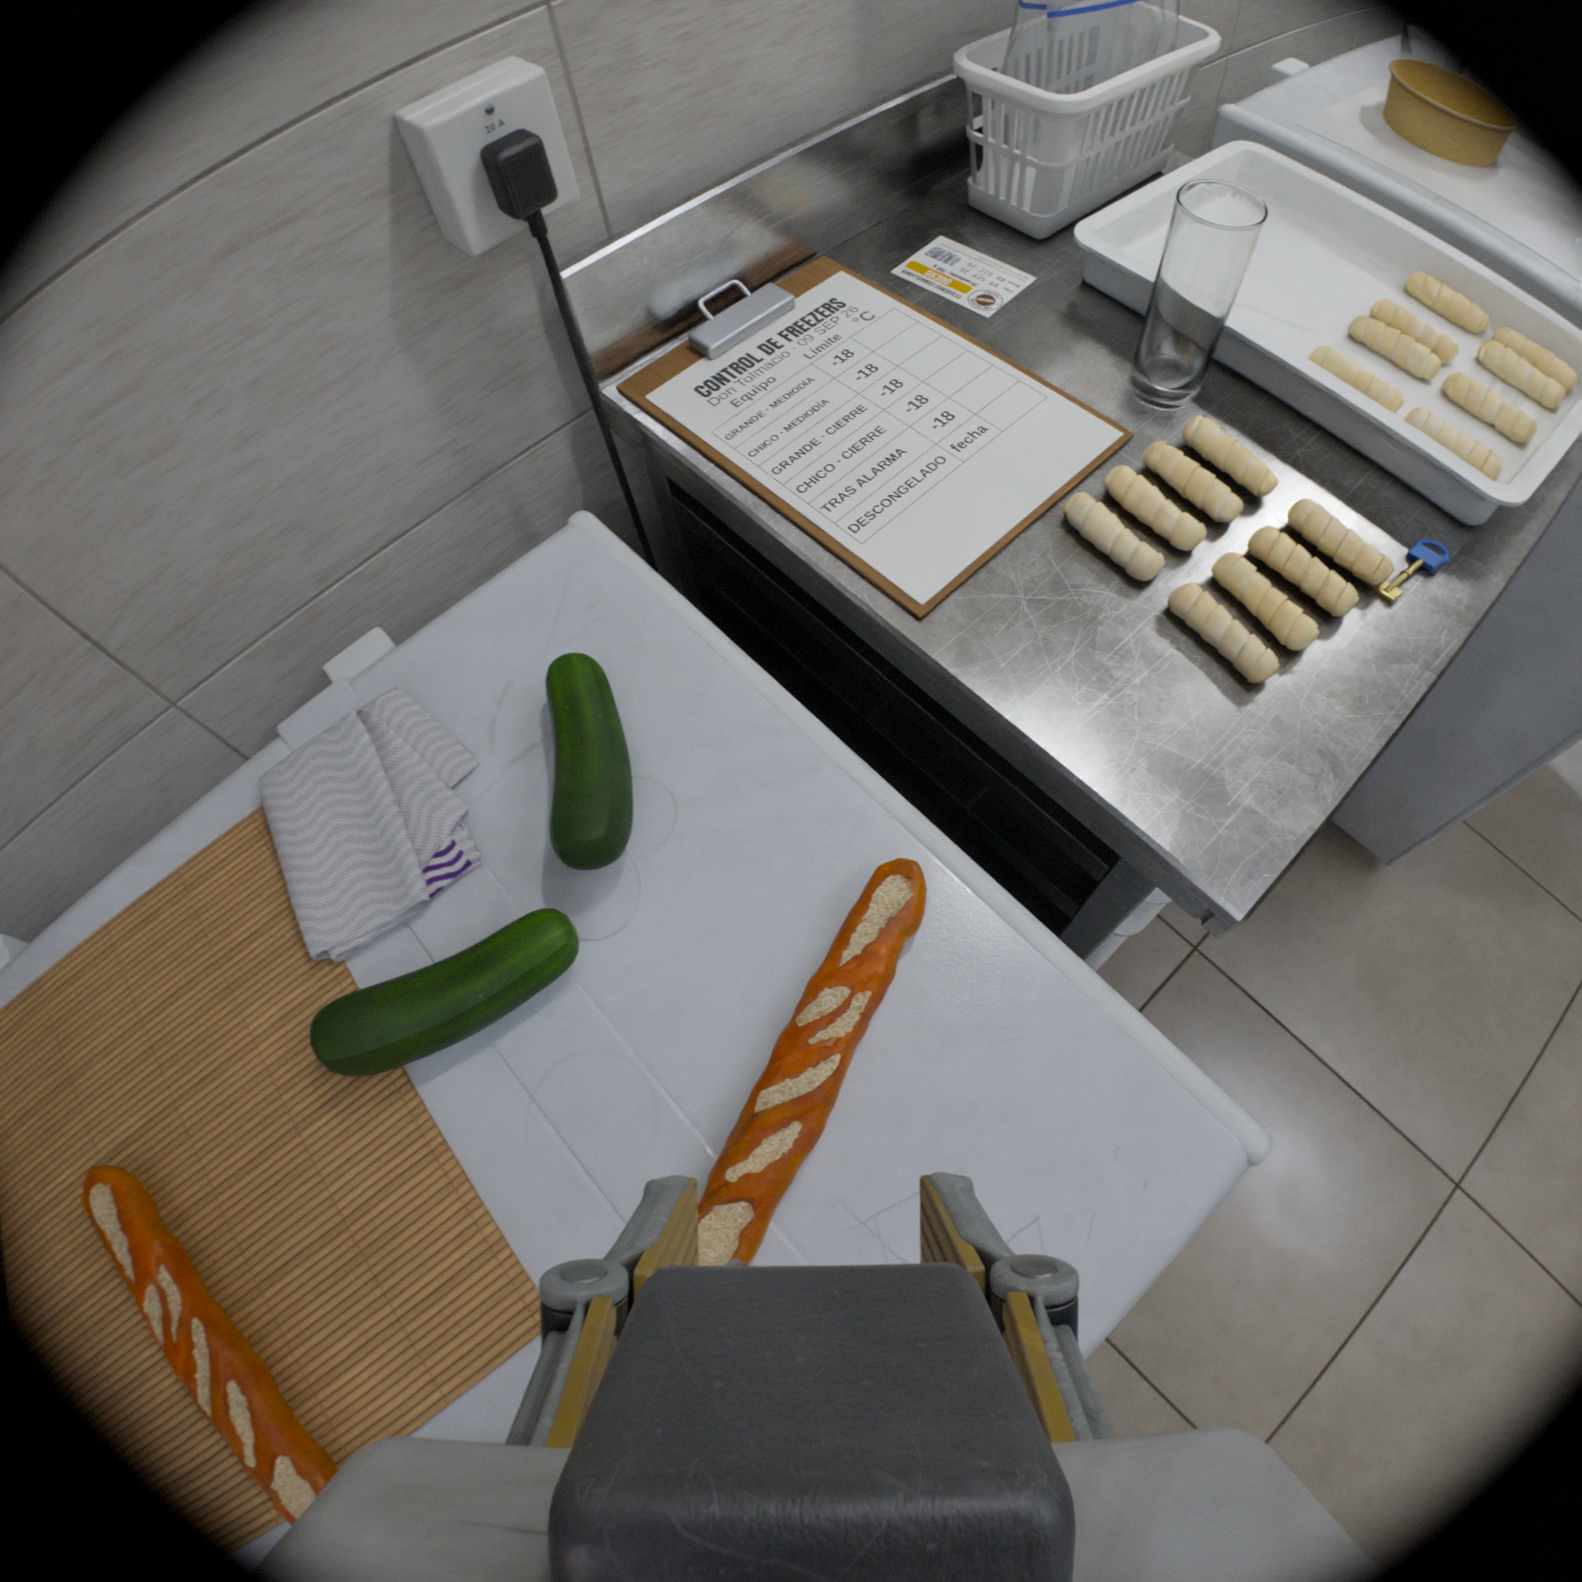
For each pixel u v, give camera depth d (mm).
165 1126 444
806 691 830
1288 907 1316
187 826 531
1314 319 628
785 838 503
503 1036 462
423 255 495
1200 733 483
